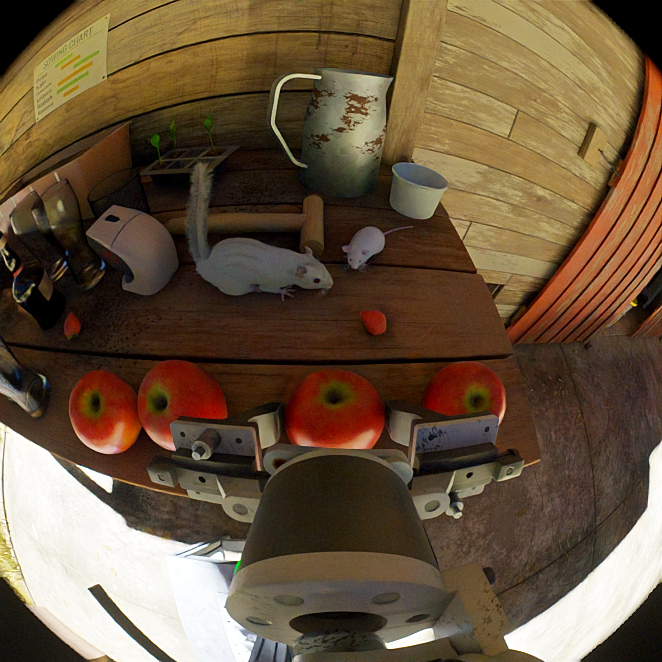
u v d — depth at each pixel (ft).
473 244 2.692
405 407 0.551
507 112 1.421
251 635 0.844
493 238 2.606
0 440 2.076
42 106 0.593
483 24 0.781
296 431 0.540
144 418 0.499
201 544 1.797
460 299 1.028
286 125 1.526
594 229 2.062
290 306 0.930
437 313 0.975
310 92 1.337
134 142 1.367
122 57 0.713
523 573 2.139
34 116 0.608
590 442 3.353
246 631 0.890
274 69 1.161
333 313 0.931
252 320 0.886
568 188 1.907
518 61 0.976
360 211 1.287
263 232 1.136
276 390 0.768
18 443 2.154
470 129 1.629
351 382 0.594
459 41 0.984
